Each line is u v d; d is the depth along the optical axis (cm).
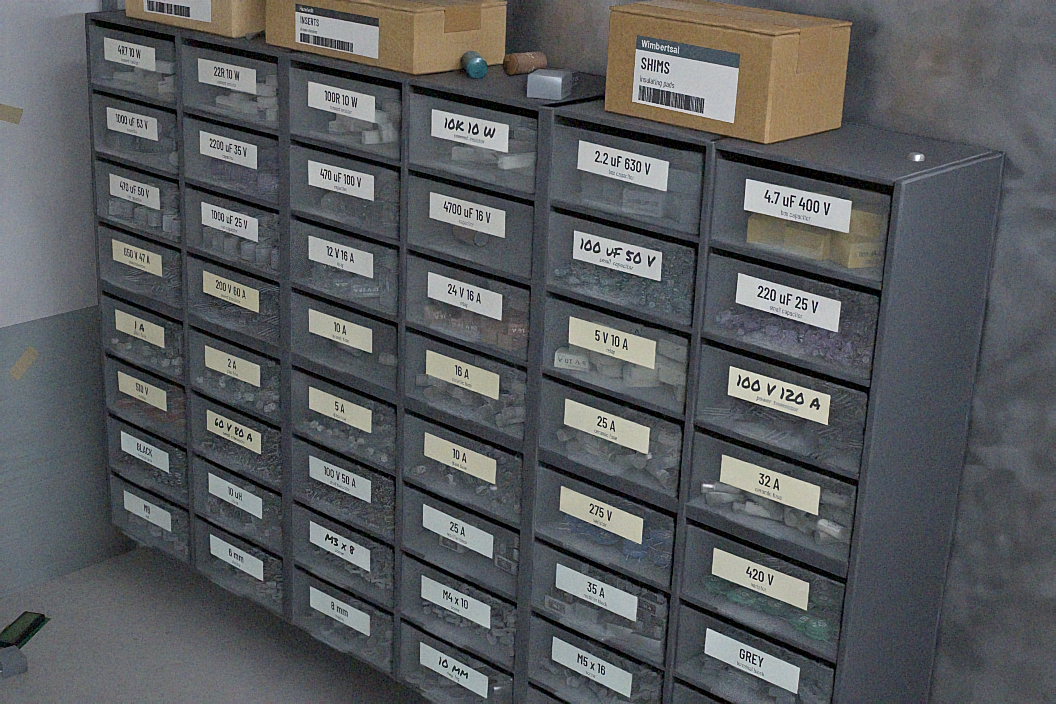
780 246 114.0
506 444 135.1
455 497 140.9
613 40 120.6
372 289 144.8
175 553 174.0
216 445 164.4
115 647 179.0
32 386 193.5
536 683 139.2
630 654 130.9
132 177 170.6
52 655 176.7
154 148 163.6
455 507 151.9
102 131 166.4
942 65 117.6
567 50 141.0
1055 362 116.9
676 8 120.2
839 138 117.2
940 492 121.5
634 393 125.6
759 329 116.0
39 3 181.3
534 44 143.4
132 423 178.9
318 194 149.3
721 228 117.4
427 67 135.2
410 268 139.1
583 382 127.7
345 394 158.6
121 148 165.7
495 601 151.1
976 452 122.8
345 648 156.6
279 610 163.1
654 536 131.2
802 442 117.5
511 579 141.7
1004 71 114.5
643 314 122.1
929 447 118.0
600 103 126.1
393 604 150.9
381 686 173.8
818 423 121.2
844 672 116.8
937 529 122.9
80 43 186.7
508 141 139.7
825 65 116.6
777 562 131.5
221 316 159.7
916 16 118.1
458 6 136.0
